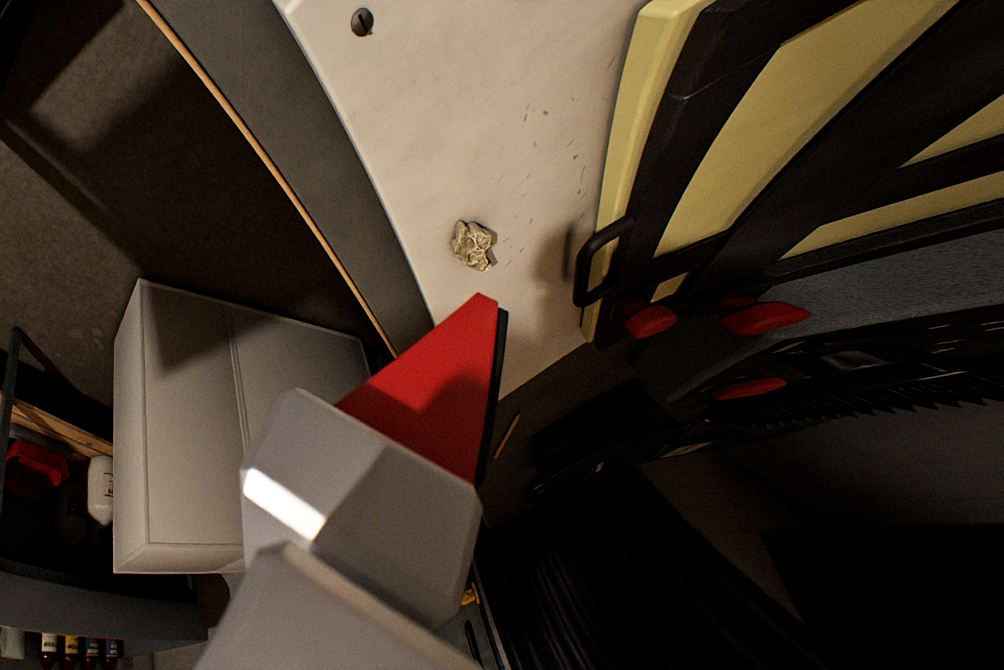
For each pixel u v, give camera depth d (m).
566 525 1.013
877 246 0.223
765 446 0.800
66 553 1.900
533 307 0.279
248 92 0.188
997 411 0.554
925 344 0.308
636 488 0.952
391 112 0.170
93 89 1.061
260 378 1.489
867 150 0.174
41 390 1.950
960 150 0.186
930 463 0.632
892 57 0.152
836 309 0.285
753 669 0.776
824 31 0.140
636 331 0.228
